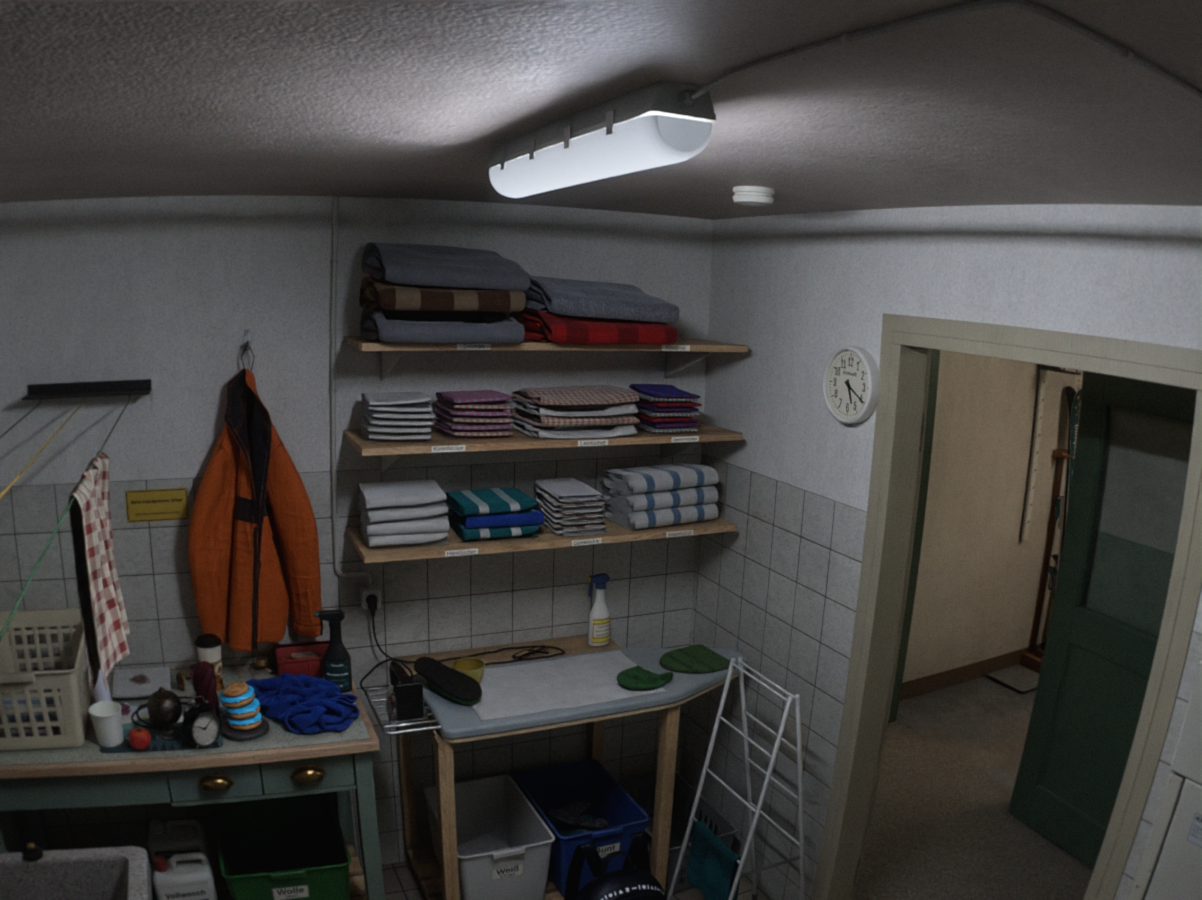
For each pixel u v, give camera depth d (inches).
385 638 115.66
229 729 88.85
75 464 94.75
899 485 95.96
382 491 104.31
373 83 43.12
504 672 111.42
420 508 103.40
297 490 101.76
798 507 110.55
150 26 29.56
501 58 38.40
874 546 97.66
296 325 103.82
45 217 88.01
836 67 36.70
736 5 29.26
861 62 35.36
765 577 117.56
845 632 102.79
